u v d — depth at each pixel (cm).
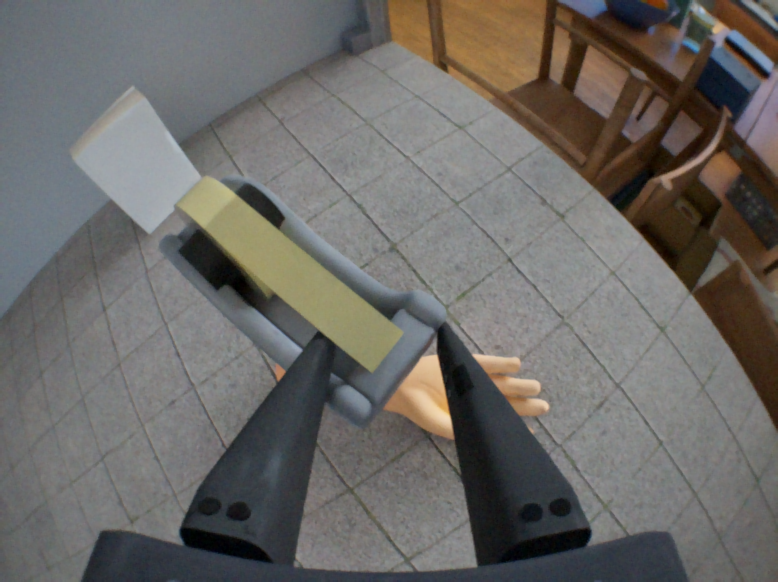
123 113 32.0
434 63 66.0
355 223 43.3
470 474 8.5
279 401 9.6
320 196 45.3
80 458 34.9
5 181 32.9
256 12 43.1
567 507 5.8
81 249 47.7
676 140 140.3
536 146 45.5
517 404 32.0
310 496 32.5
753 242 115.7
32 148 33.7
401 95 51.3
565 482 6.5
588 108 80.8
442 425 30.1
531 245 40.2
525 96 83.3
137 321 41.5
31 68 25.6
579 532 5.4
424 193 44.0
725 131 55.5
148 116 34.9
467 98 50.0
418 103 50.3
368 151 47.4
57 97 31.9
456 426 10.8
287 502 7.1
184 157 43.4
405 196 44.1
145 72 39.6
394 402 31.5
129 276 44.3
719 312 40.4
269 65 52.5
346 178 46.0
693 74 46.8
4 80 23.2
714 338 33.2
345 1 49.8
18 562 27.0
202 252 15.4
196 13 37.5
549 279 38.5
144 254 45.3
